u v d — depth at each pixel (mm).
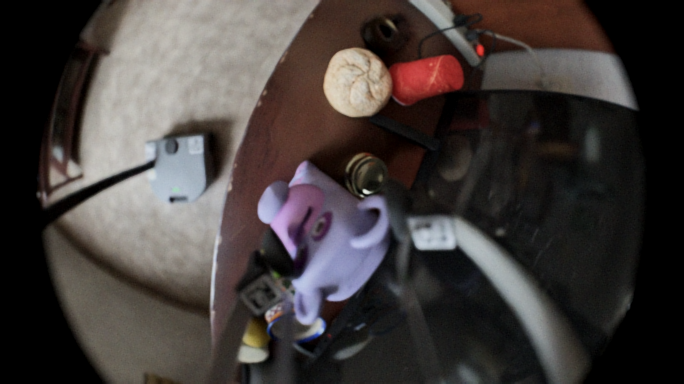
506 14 184
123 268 595
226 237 246
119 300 432
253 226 259
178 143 551
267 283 79
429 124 323
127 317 401
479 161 178
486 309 117
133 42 298
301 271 112
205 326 832
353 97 214
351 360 231
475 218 166
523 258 105
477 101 192
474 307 129
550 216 91
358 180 239
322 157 268
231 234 248
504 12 183
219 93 679
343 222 111
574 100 66
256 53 679
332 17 201
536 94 112
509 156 143
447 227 67
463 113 212
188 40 494
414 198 100
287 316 58
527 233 109
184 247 804
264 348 308
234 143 787
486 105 178
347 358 241
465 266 158
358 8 206
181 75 555
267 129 228
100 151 392
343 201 131
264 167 241
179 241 783
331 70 207
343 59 197
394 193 95
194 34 495
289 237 133
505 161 147
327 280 111
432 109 316
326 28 205
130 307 478
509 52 301
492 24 247
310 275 108
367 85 208
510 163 141
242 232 255
